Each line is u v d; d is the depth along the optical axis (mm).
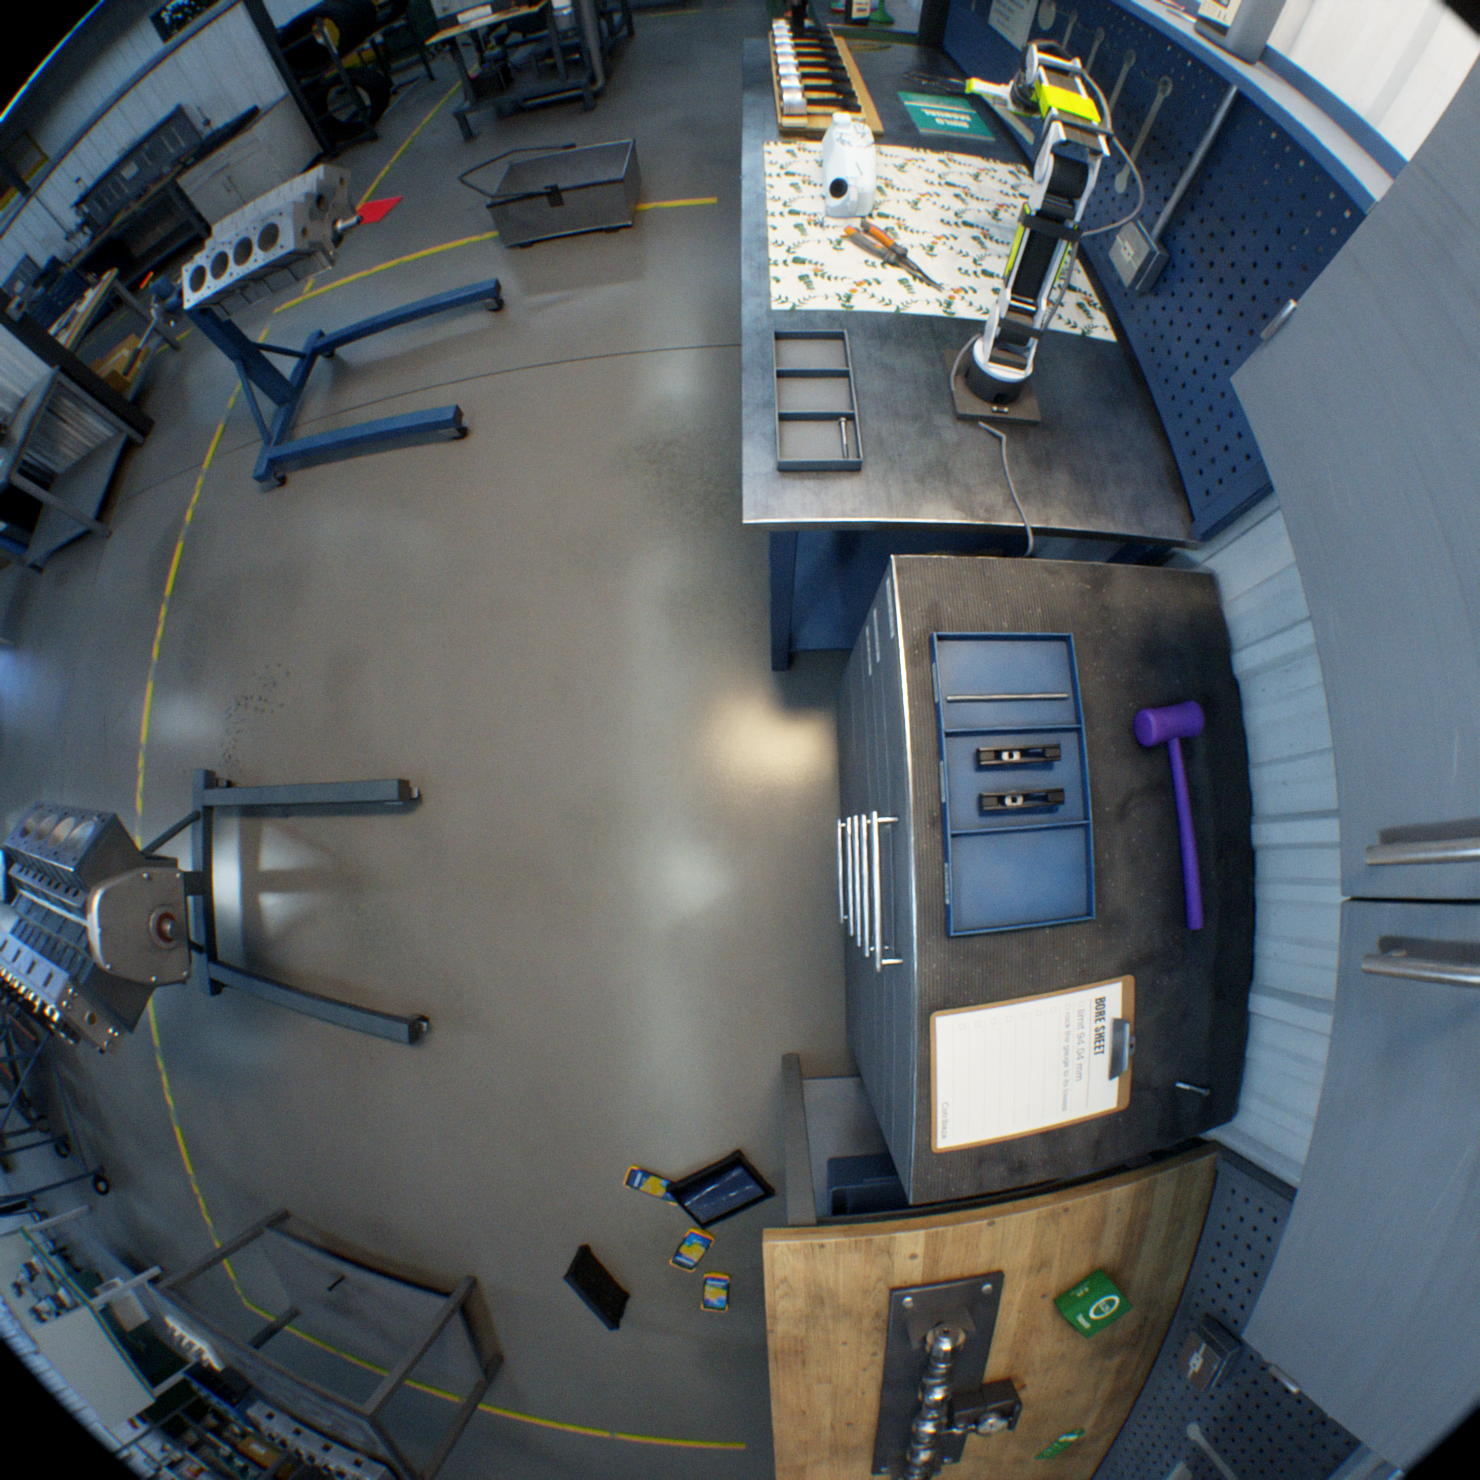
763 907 1594
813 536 1566
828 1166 1241
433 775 1659
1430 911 220
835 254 924
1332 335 253
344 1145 1426
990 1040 687
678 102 2363
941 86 1098
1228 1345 378
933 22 1110
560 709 1692
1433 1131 157
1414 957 226
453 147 2365
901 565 805
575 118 2359
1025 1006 695
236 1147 1384
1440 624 219
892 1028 842
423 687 1708
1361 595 291
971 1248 630
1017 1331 588
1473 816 192
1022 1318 594
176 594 1799
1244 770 751
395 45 3065
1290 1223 254
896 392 860
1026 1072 678
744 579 1757
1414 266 148
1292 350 301
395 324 1878
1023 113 595
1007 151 1032
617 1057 1516
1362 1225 178
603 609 1745
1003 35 821
